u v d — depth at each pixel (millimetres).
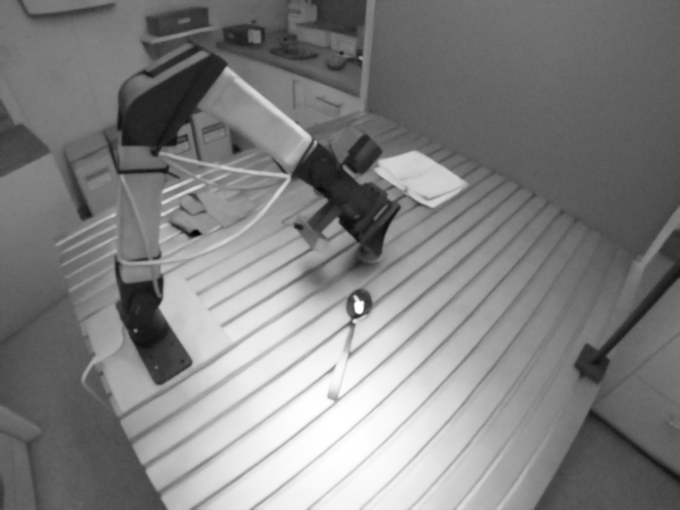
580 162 797
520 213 870
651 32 546
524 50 766
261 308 633
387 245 777
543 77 766
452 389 531
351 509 402
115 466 1132
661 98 581
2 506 816
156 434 456
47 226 1486
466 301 660
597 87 674
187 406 503
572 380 535
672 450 1036
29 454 1107
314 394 522
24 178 1293
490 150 991
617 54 606
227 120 405
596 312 642
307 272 705
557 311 644
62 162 1914
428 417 498
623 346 1061
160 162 380
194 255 443
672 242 831
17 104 1537
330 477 433
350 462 449
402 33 1005
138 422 465
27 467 1045
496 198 912
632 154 680
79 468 1100
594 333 604
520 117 870
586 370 536
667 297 875
